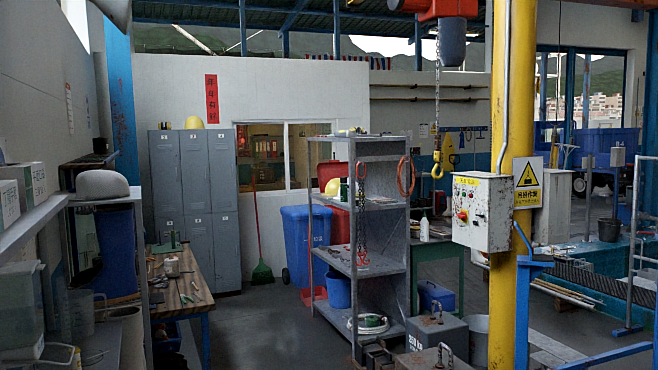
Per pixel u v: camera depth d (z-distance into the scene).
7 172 0.926
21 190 0.938
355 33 12.763
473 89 10.037
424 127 9.670
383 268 3.710
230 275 5.008
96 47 5.244
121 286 1.904
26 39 1.780
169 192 4.687
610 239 6.267
